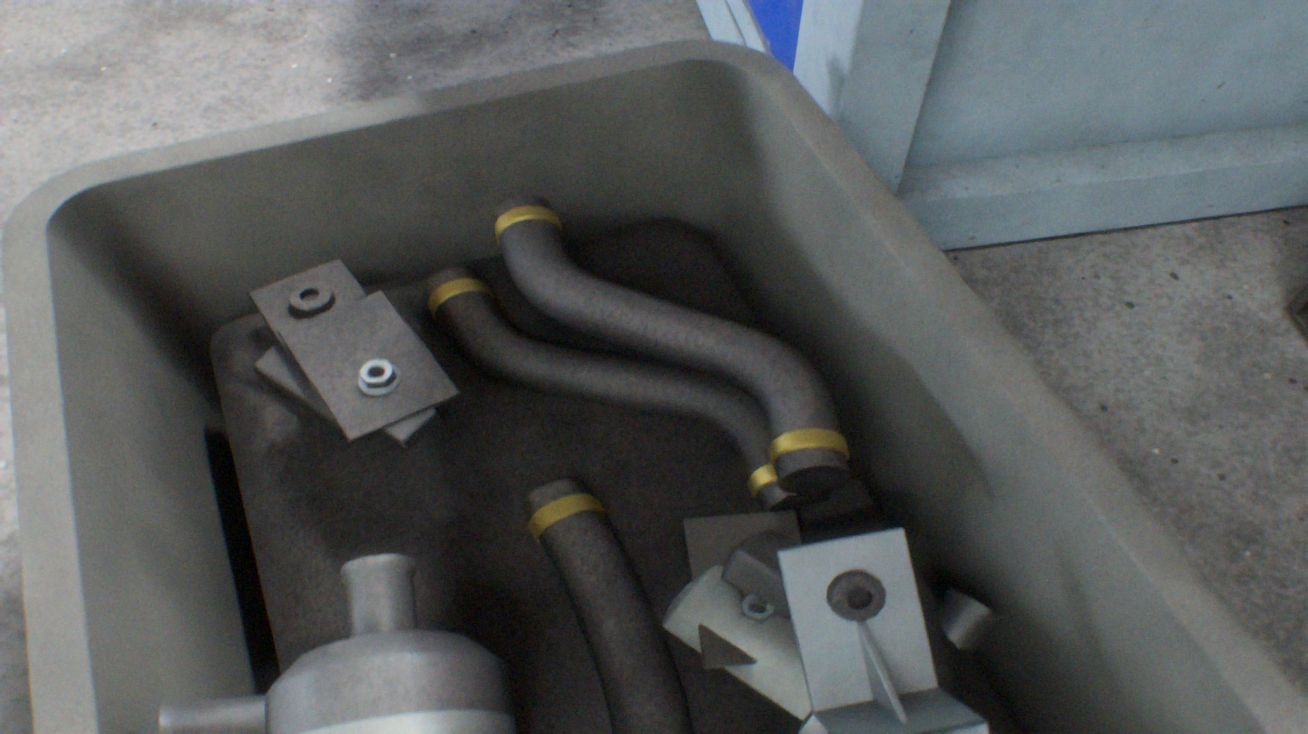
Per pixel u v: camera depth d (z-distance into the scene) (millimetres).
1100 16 632
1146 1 627
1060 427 434
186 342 613
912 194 707
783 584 446
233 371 554
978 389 461
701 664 449
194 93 928
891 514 564
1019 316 766
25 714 586
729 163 632
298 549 484
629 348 556
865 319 536
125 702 384
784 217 589
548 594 470
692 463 512
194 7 1010
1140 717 416
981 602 503
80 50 969
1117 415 711
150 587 446
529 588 471
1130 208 747
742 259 656
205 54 963
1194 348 747
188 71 948
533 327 565
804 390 481
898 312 505
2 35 985
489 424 526
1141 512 409
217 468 597
